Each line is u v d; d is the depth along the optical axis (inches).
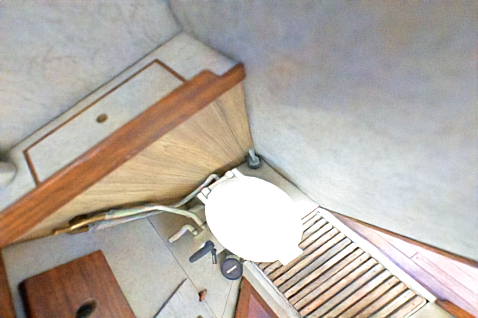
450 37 3.18
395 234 13.91
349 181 12.13
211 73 8.32
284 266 32.73
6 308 8.51
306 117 9.20
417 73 4.00
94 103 11.06
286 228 18.66
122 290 13.51
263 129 16.95
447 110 4.18
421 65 3.83
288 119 11.00
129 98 10.53
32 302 9.33
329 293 30.01
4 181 9.93
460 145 4.64
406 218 10.48
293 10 4.90
